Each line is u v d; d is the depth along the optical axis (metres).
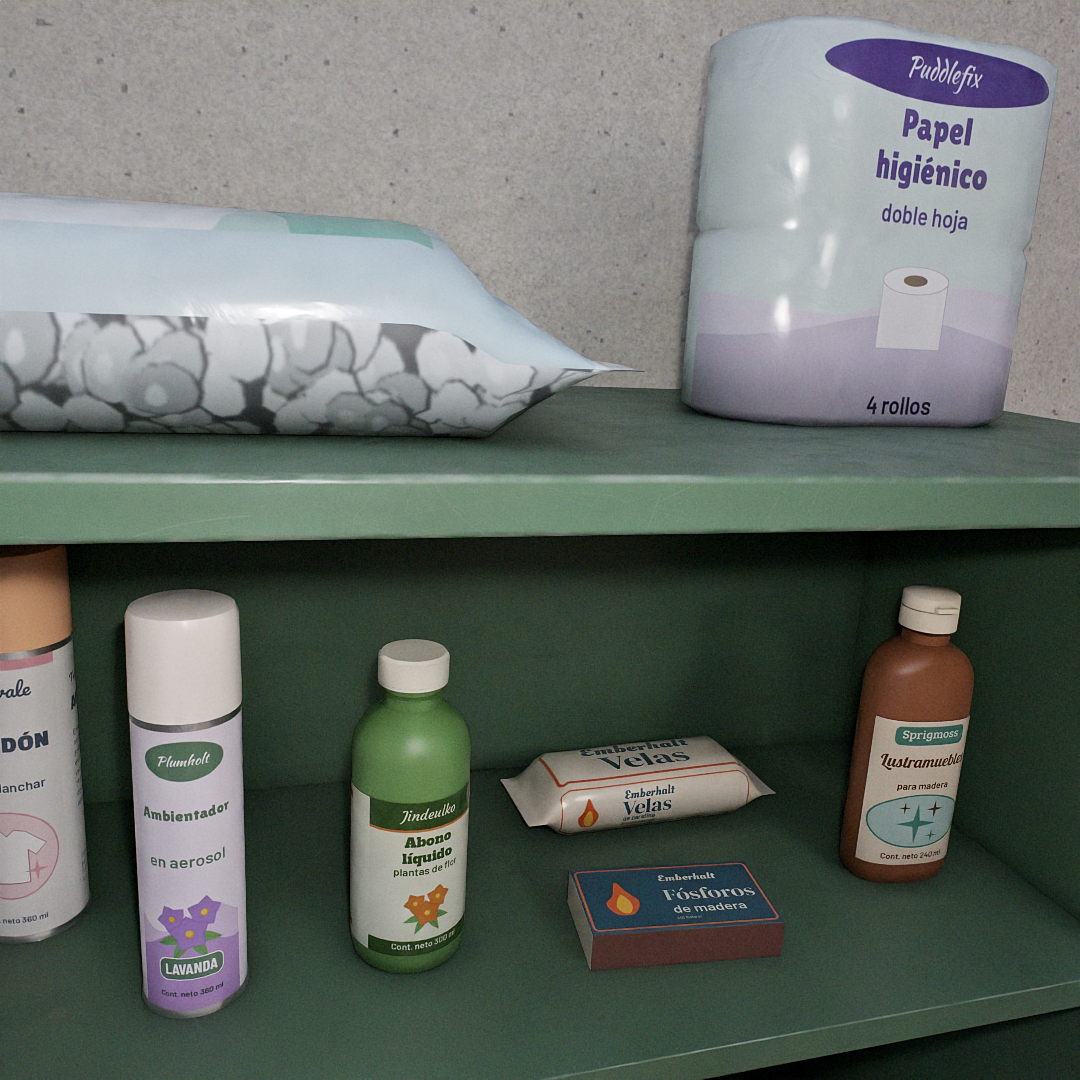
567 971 0.519
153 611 0.432
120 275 0.328
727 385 0.518
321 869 0.599
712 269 0.517
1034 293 0.784
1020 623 0.632
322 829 0.643
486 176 0.641
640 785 0.651
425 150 0.627
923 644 0.587
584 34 0.637
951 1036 0.702
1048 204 0.767
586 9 0.633
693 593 0.753
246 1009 0.479
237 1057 0.449
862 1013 0.500
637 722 0.768
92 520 0.289
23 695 0.489
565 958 0.530
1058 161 0.761
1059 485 0.388
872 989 0.519
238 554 0.648
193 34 0.574
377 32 0.602
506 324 0.370
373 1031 0.469
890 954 0.548
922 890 0.612
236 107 0.590
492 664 0.720
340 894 0.575
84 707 0.644
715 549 0.749
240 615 0.658
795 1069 0.909
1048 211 0.769
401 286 0.354
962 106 0.500
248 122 0.594
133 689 0.437
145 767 0.443
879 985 0.522
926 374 0.533
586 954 0.529
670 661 0.762
